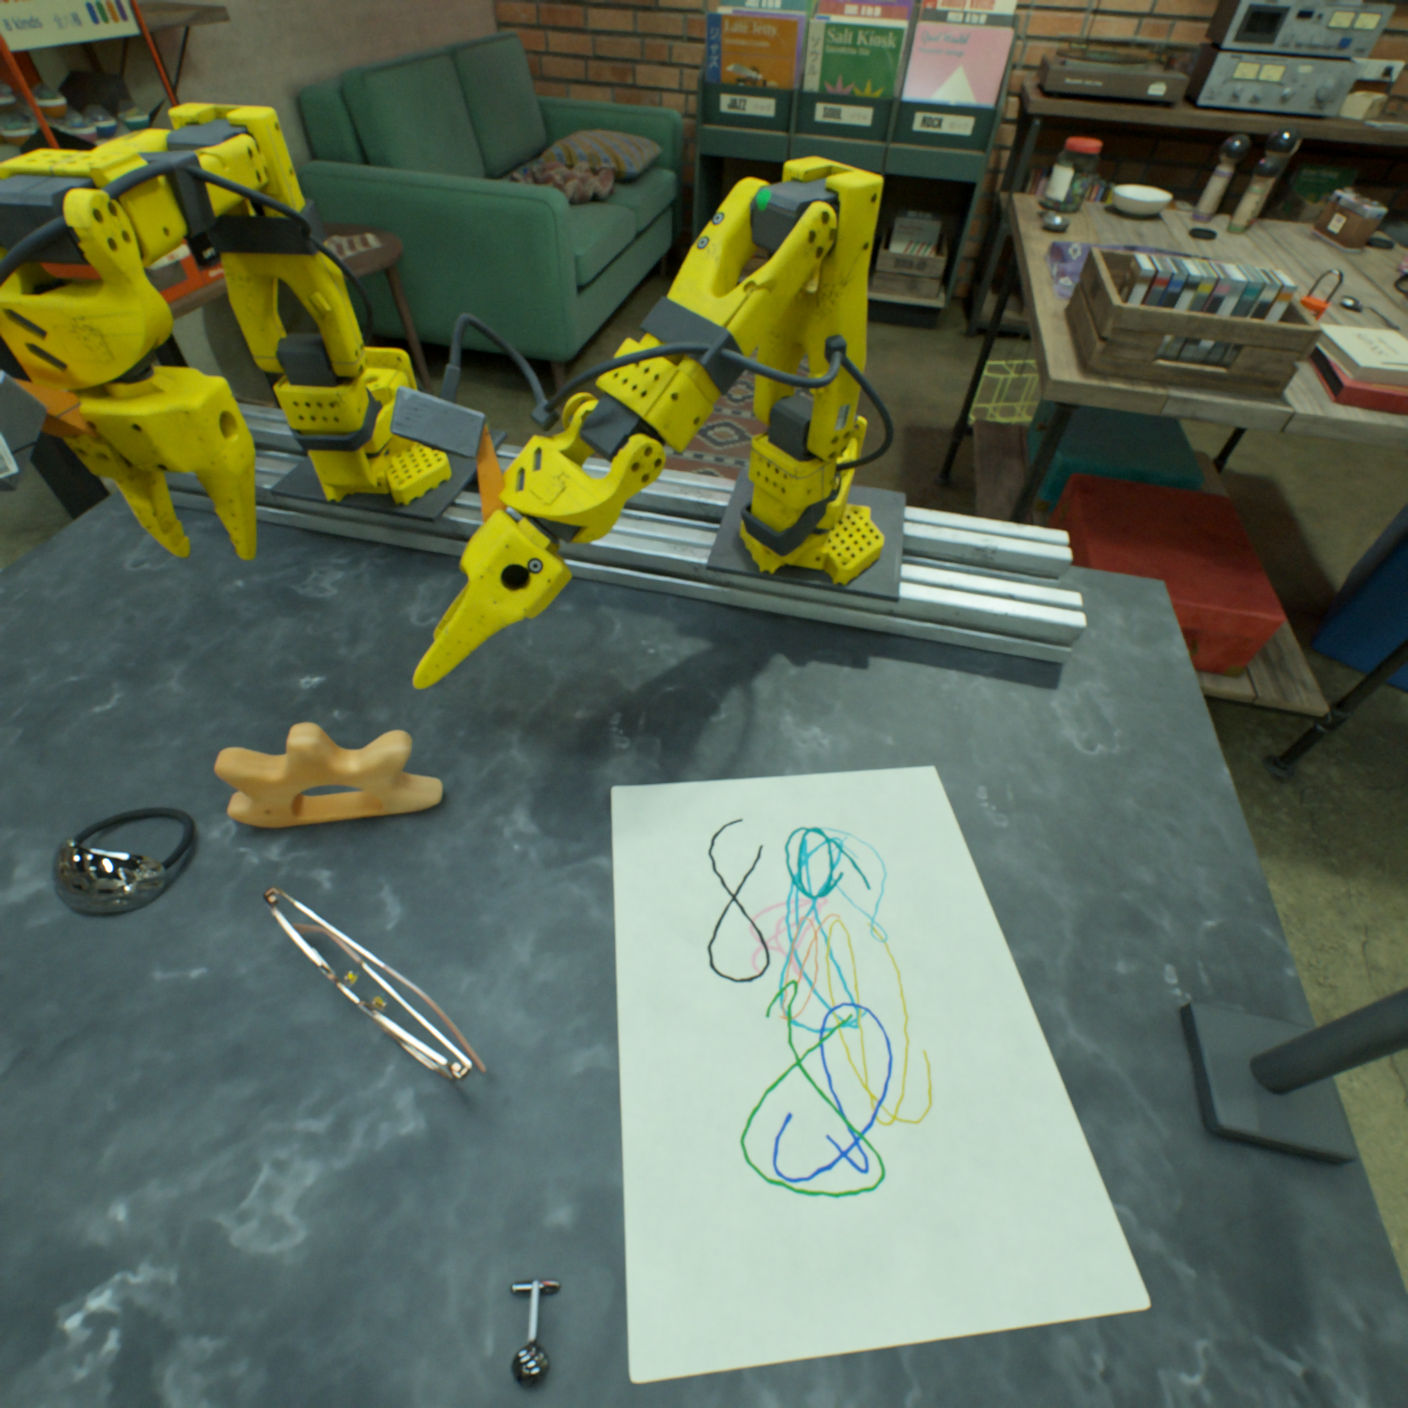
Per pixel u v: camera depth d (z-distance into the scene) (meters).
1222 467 1.944
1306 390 0.998
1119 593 0.608
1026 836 0.442
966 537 0.585
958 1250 0.303
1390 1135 1.021
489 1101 0.334
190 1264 0.290
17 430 0.282
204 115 0.383
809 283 0.388
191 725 0.475
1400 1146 1.012
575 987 0.370
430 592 0.575
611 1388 0.271
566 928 0.391
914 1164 0.323
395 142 2.101
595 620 0.560
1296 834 1.359
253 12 1.869
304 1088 0.334
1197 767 0.484
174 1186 0.307
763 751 0.479
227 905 0.393
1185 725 0.510
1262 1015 0.374
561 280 2.115
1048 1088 0.346
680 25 2.778
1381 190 2.642
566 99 2.894
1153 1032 0.366
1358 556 1.987
